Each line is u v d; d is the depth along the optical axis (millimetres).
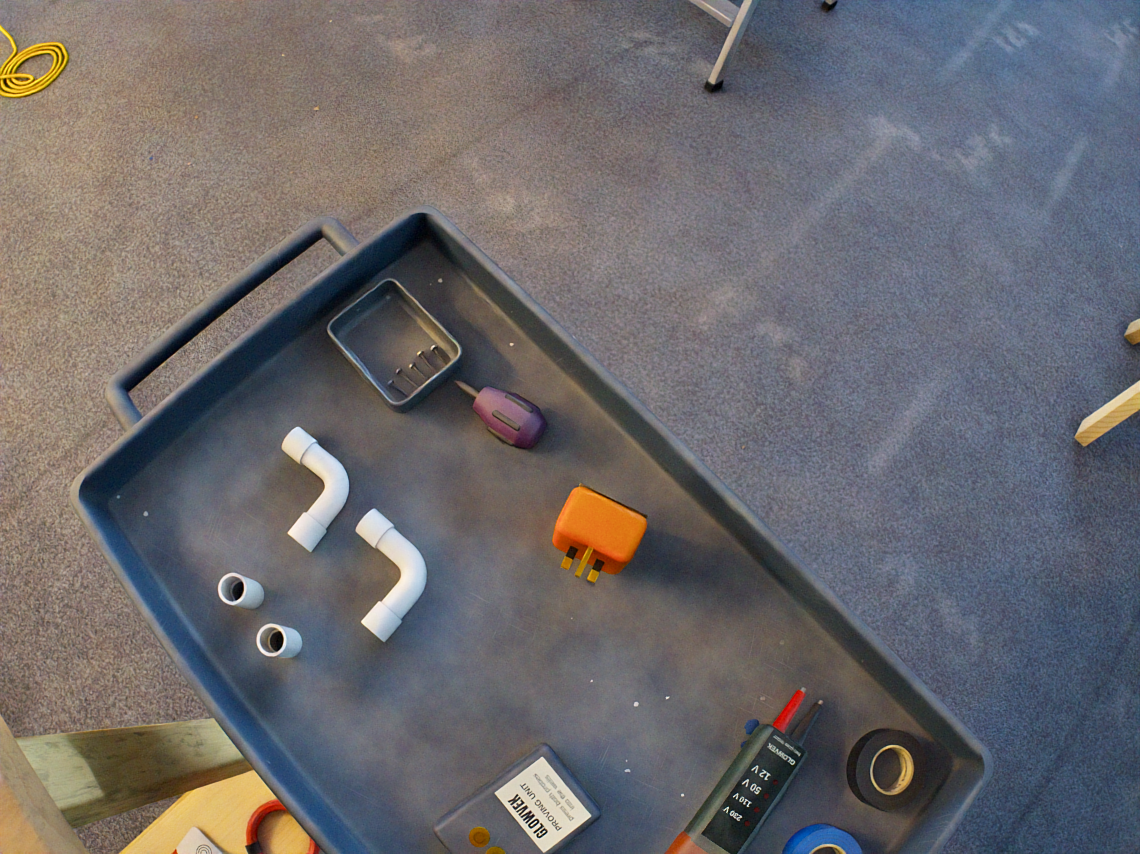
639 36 1832
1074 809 1229
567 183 1616
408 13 1791
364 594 541
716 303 1542
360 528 536
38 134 1551
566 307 1501
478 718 518
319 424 584
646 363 1474
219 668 506
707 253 1586
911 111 1854
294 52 1706
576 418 609
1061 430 1536
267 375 594
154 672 1161
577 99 1718
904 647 1322
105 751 503
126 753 531
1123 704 1316
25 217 1460
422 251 651
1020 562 1408
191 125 1593
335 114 1636
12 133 1546
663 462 593
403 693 518
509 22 1806
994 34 2072
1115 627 1377
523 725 520
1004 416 1529
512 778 475
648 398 1448
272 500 558
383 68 1705
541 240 1553
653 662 546
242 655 513
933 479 1453
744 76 1816
